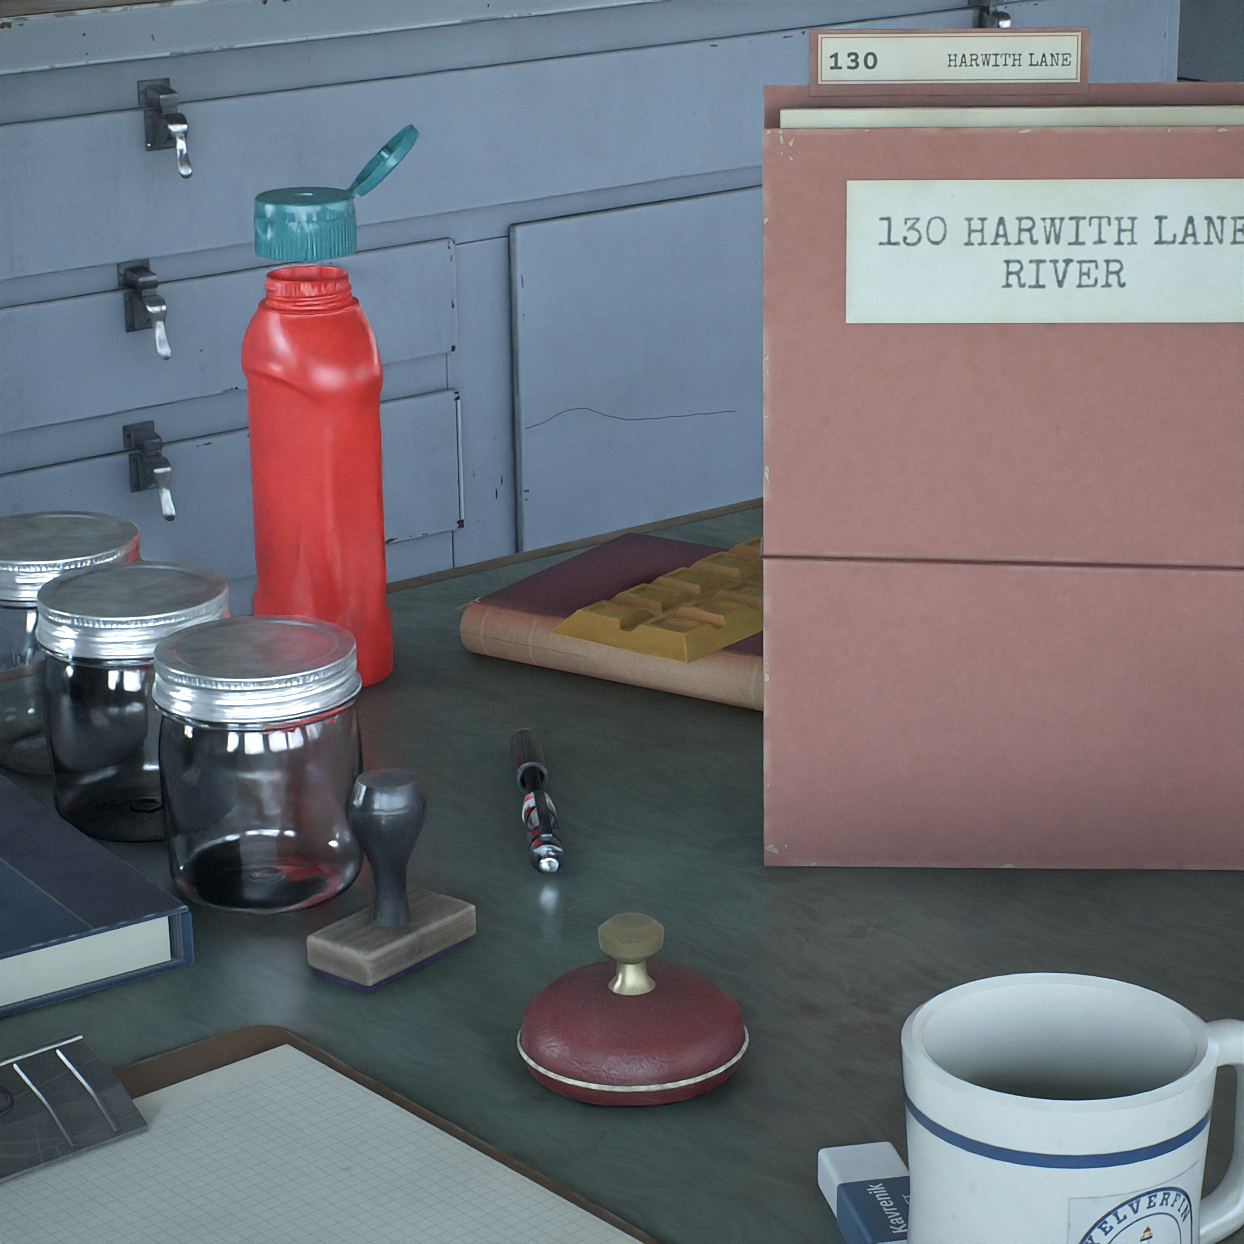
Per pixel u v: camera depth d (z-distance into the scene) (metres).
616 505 3.007
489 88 2.809
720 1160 0.946
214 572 1.209
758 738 1.294
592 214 2.909
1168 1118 0.790
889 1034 1.027
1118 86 1.086
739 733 1.300
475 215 2.844
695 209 2.980
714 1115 0.974
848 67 1.089
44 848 1.132
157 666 1.111
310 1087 0.986
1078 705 1.137
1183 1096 0.792
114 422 2.668
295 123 2.696
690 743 1.290
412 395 2.847
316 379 1.315
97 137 2.584
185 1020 1.046
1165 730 1.138
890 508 1.118
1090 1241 0.795
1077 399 1.102
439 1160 0.939
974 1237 0.805
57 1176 0.933
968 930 1.106
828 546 1.124
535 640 1.373
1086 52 1.082
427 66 2.774
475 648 1.396
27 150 2.549
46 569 1.229
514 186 2.851
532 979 1.072
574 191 2.894
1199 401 1.099
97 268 2.623
